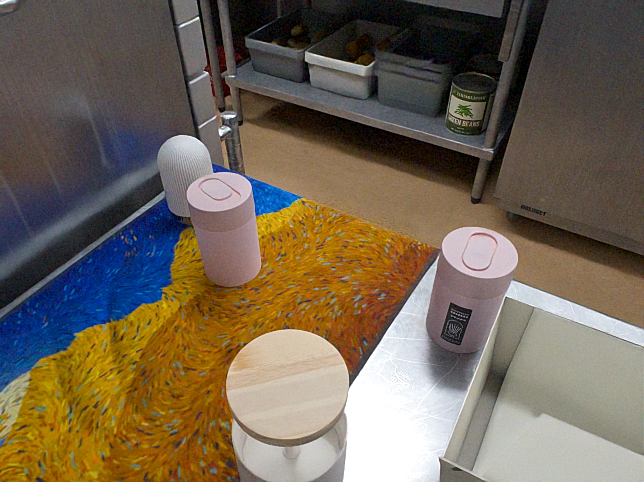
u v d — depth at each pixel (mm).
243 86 2211
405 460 327
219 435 339
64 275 449
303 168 2138
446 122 1878
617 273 1677
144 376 373
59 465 325
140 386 367
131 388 366
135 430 342
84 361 383
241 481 251
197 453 330
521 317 333
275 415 197
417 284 438
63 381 370
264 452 255
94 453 331
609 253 1747
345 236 483
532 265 1707
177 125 553
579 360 326
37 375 374
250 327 405
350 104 2032
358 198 1984
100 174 487
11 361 383
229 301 426
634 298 1597
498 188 1695
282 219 504
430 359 383
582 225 1693
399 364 380
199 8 2541
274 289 435
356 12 2504
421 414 350
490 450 328
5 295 444
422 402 357
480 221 1877
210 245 404
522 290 433
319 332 401
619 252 1750
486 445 330
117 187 511
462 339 374
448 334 376
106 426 344
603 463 133
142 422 346
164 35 494
